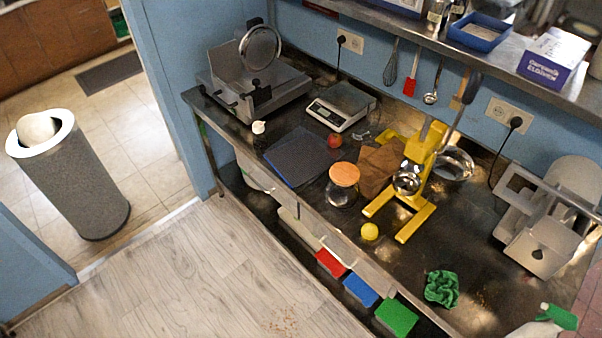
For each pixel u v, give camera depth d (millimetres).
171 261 1929
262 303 1748
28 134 1526
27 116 1571
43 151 1477
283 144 1352
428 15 890
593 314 1579
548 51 705
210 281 1840
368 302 1430
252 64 1529
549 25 3782
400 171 984
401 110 1413
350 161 1281
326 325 1659
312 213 1149
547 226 691
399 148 1269
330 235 1149
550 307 630
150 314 1708
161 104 1688
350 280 1504
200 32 1549
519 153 1112
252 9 1680
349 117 1391
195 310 1725
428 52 1195
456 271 954
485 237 1029
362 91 1494
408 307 1481
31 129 1552
